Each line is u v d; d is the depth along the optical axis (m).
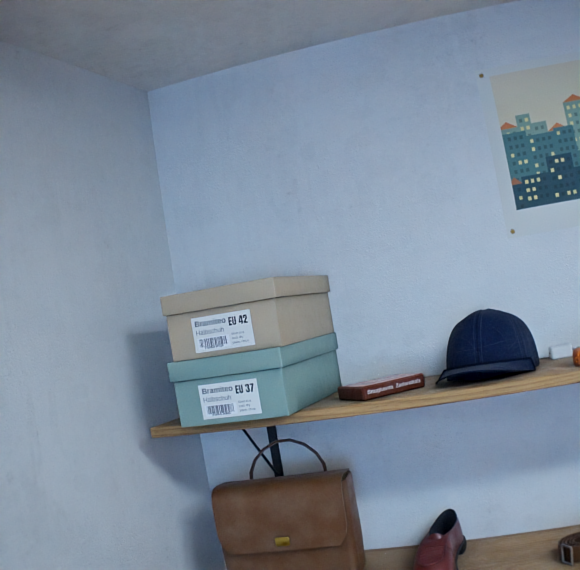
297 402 1.462
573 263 1.581
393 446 1.703
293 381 1.461
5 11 1.241
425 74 1.671
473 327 1.459
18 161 1.374
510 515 1.624
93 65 1.614
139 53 1.599
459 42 1.646
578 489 1.578
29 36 1.377
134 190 1.753
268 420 1.470
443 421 1.669
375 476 1.716
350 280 1.729
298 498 1.532
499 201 1.628
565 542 1.390
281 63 1.771
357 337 1.726
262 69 1.785
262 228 1.790
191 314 1.469
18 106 1.393
